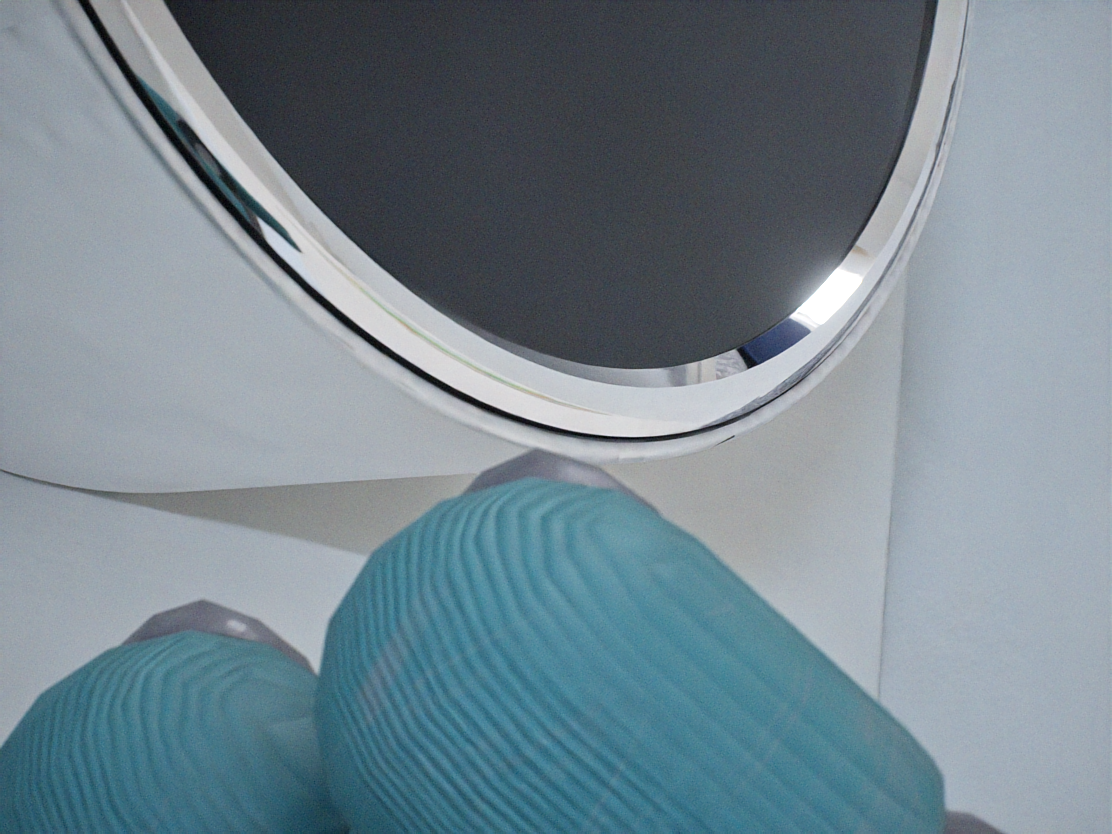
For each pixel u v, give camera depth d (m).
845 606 0.221
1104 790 0.238
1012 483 0.255
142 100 0.094
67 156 0.097
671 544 0.062
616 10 0.124
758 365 0.130
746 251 0.133
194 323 0.105
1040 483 0.252
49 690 0.072
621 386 0.119
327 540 0.161
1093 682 0.242
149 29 0.093
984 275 0.264
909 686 0.256
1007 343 0.260
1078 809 0.239
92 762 0.067
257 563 0.155
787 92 0.138
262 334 0.104
